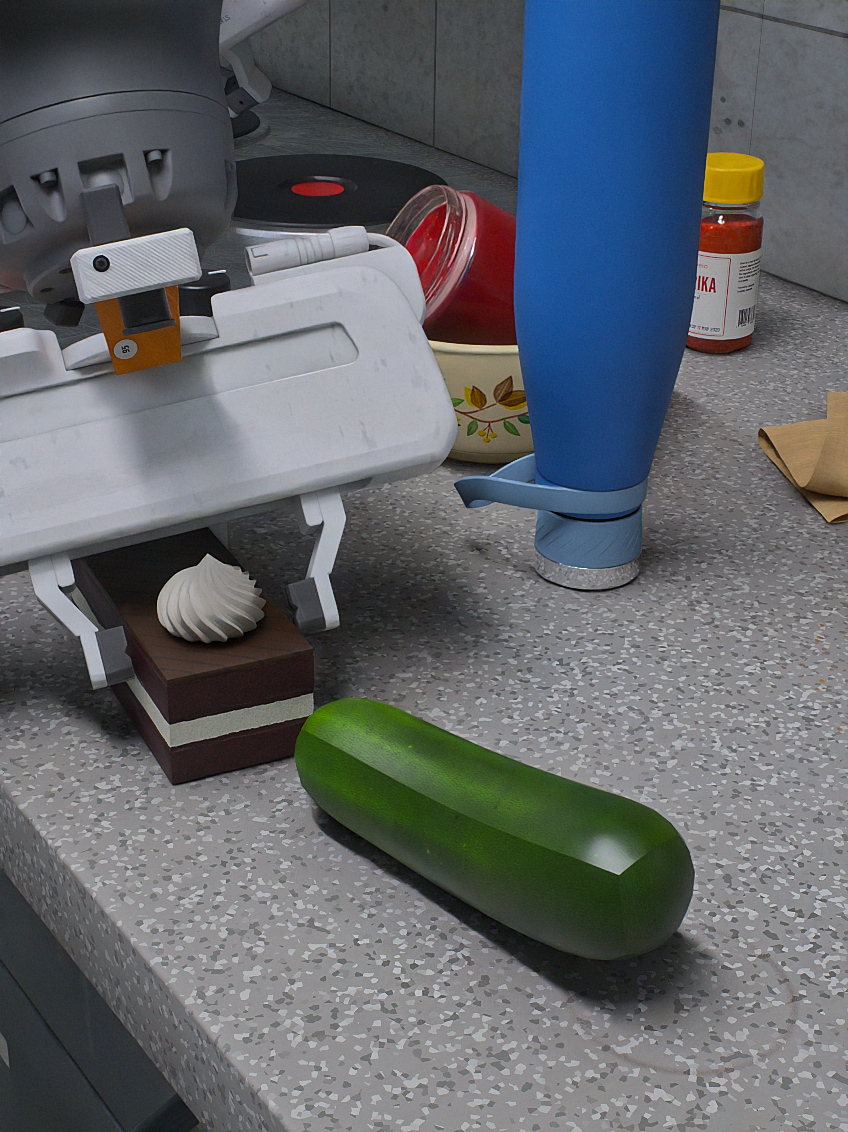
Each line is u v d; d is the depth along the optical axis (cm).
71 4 59.3
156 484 61.6
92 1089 75.2
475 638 71.1
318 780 57.7
